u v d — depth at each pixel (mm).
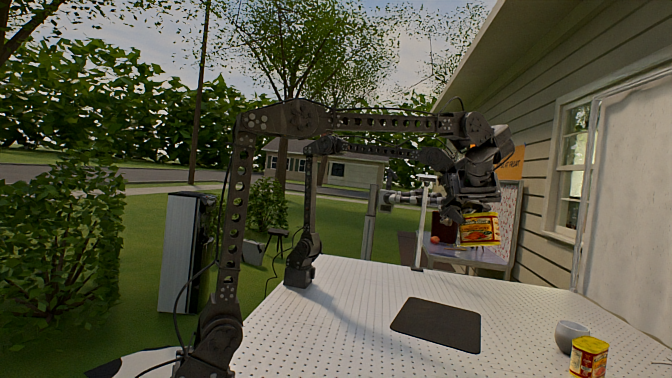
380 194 3817
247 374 734
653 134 1288
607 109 1594
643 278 1250
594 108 1625
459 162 997
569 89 2466
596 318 1314
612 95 1568
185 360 555
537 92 3034
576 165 2278
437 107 6409
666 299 1165
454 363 871
